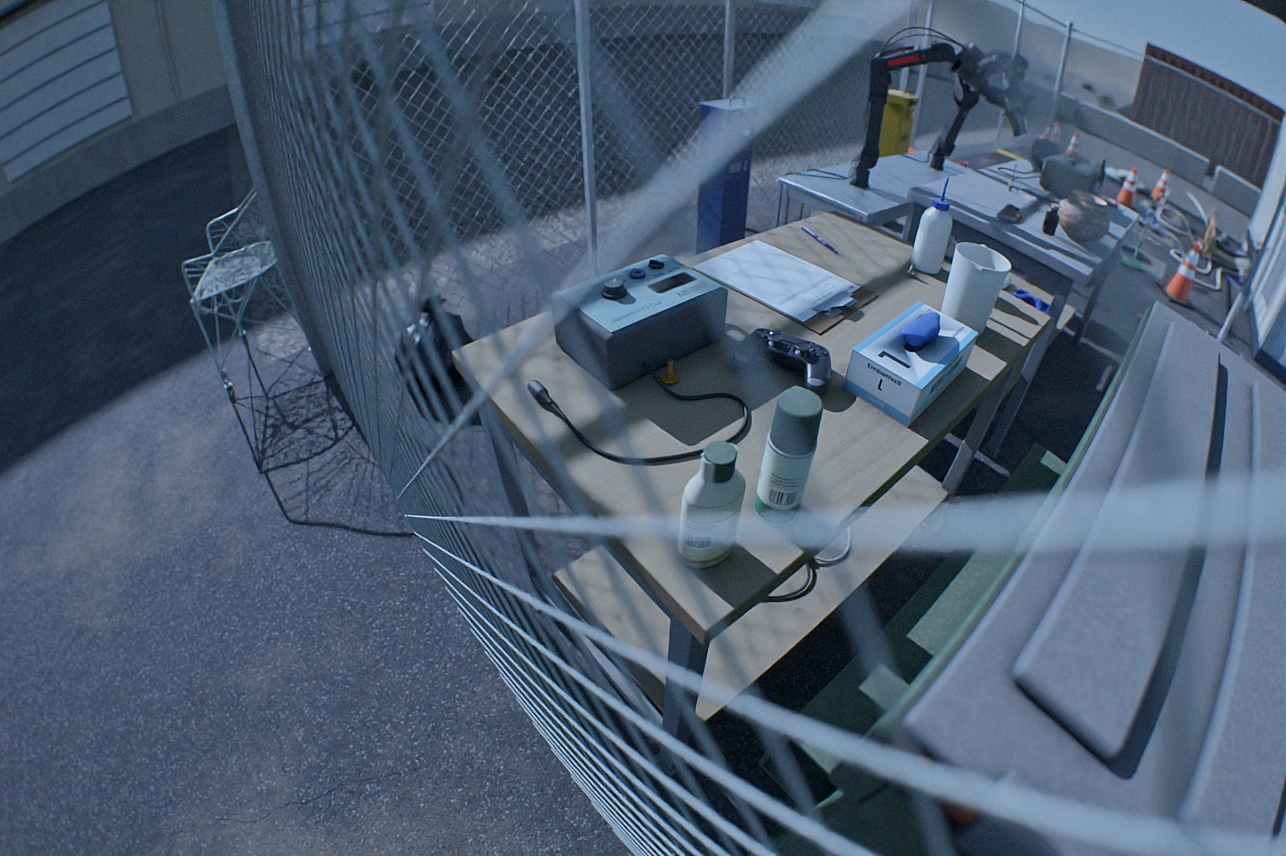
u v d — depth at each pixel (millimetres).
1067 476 433
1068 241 1427
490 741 1170
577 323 854
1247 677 233
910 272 1154
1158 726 244
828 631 1368
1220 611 294
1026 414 1966
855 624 87
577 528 176
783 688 1262
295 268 1732
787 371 902
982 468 1763
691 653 690
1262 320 2449
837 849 126
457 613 1417
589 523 168
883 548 1347
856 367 831
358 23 164
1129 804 213
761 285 1099
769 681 1277
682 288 892
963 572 720
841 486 724
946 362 800
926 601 691
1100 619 293
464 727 1192
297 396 2089
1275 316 2136
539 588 1323
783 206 1832
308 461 1821
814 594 1262
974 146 5330
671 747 214
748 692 137
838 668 1291
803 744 566
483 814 1042
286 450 1861
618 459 760
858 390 848
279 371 2222
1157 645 271
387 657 1313
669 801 1074
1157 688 264
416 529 1369
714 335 942
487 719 1210
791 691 1255
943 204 1070
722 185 2141
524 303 2535
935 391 826
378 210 233
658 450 776
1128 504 362
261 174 1579
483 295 2604
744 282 1107
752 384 84
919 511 1427
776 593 1268
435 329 2013
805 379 855
